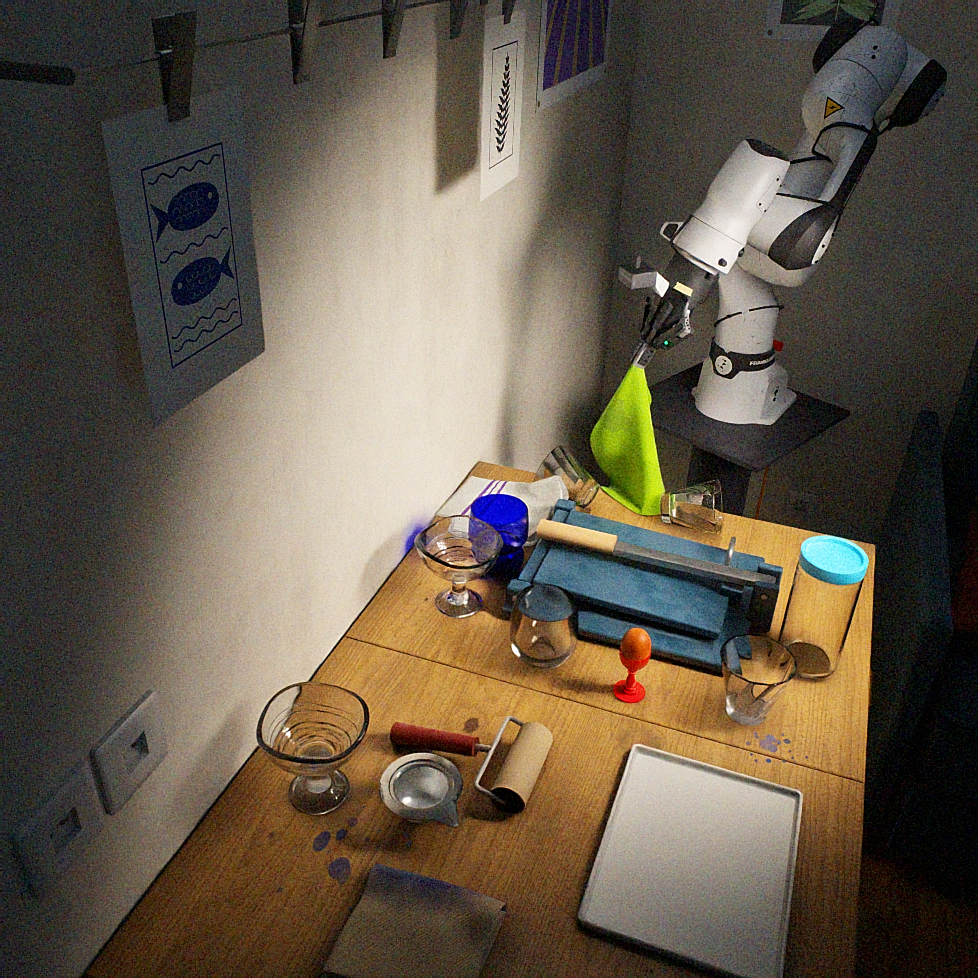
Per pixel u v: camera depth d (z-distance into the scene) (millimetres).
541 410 2006
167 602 865
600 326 2390
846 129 1414
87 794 798
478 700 1156
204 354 723
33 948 787
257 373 928
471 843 981
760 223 1390
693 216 1368
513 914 914
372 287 1126
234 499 936
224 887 931
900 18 1928
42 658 725
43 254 643
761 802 1030
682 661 1211
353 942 869
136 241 625
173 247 662
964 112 1968
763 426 1836
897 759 1732
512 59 1210
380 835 987
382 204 1106
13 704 706
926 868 1877
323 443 1091
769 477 2534
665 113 2178
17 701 709
